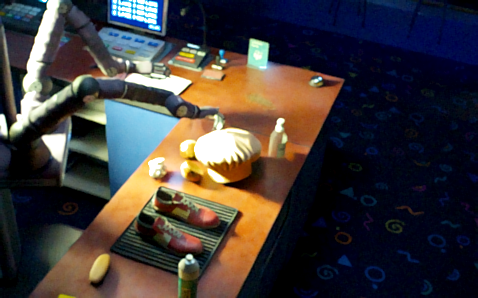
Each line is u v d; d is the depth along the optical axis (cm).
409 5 673.1
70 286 215.5
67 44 359.4
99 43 271.7
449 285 351.8
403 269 359.2
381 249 371.2
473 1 647.0
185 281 204.8
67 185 378.2
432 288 348.9
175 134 294.9
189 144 279.0
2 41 233.8
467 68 574.8
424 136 475.2
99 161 393.1
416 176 433.0
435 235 385.1
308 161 322.0
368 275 353.2
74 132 370.9
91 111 347.9
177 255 230.2
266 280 295.4
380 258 365.0
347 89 524.2
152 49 352.0
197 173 262.7
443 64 577.3
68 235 324.5
